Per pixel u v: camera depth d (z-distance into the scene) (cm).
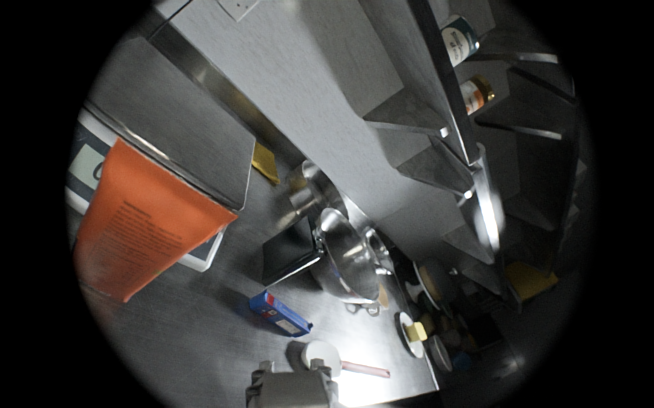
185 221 13.5
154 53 33.7
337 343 47.9
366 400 44.3
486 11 57.7
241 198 34.7
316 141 79.0
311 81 65.7
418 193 105.2
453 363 105.7
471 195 73.9
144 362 19.4
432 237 132.5
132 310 21.4
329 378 17.7
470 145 52.8
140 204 11.8
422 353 87.6
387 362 60.8
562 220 89.1
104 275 14.9
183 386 21.1
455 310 234.4
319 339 44.1
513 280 167.7
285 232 43.4
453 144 59.0
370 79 67.9
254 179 56.1
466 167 61.4
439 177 77.8
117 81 24.5
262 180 58.9
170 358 21.9
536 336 256.8
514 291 162.1
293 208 64.7
